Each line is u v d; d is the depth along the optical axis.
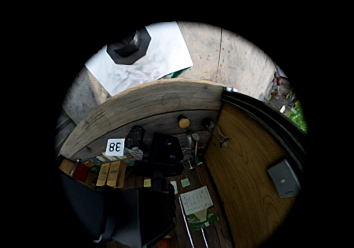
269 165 0.096
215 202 0.427
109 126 0.188
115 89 0.147
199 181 0.574
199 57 0.325
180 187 0.547
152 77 0.179
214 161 0.482
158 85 0.149
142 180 0.580
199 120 0.321
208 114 0.298
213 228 0.271
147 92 0.158
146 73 0.154
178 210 0.411
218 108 0.272
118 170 0.358
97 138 0.197
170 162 0.183
